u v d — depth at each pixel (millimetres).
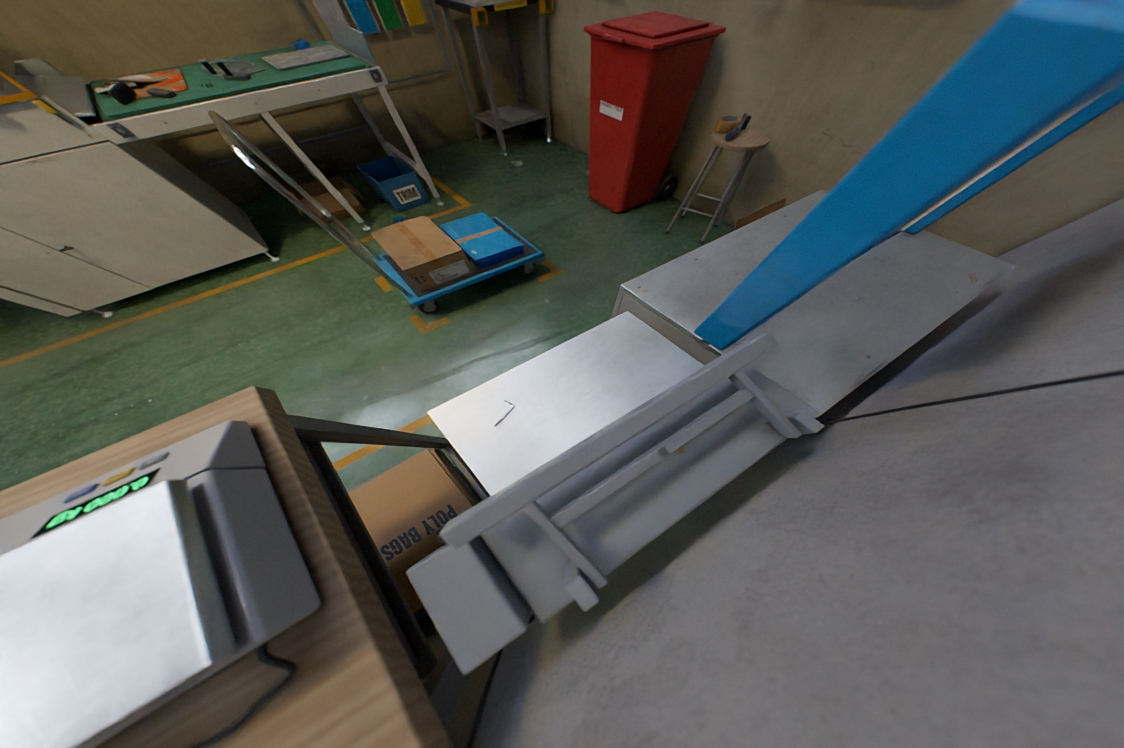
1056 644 156
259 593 259
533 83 2327
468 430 488
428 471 982
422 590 323
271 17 1589
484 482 447
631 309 718
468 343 1515
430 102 2250
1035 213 1064
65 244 1346
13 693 202
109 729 196
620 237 1907
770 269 383
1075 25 158
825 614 241
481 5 1642
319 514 353
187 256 1615
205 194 1625
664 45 1170
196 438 358
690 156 1826
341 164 2287
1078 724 131
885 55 1064
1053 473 241
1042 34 166
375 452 1245
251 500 317
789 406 453
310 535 335
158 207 1400
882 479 353
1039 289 622
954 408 403
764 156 1544
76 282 1471
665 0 1401
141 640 215
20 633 218
